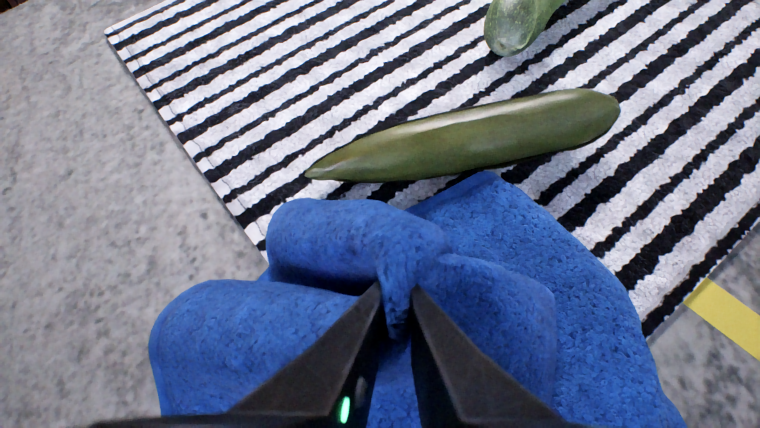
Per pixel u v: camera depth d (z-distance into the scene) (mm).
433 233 129
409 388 161
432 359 88
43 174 285
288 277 211
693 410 196
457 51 315
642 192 249
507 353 142
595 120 232
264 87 307
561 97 233
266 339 142
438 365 83
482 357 86
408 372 145
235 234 255
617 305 192
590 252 214
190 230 258
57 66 338
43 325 233
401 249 119
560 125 231
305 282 206
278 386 76
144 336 227
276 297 155
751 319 215
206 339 159
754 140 263
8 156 295
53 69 337
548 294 172
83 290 242
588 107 231
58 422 208
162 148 290
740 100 279
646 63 300
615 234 237
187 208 266
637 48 307
